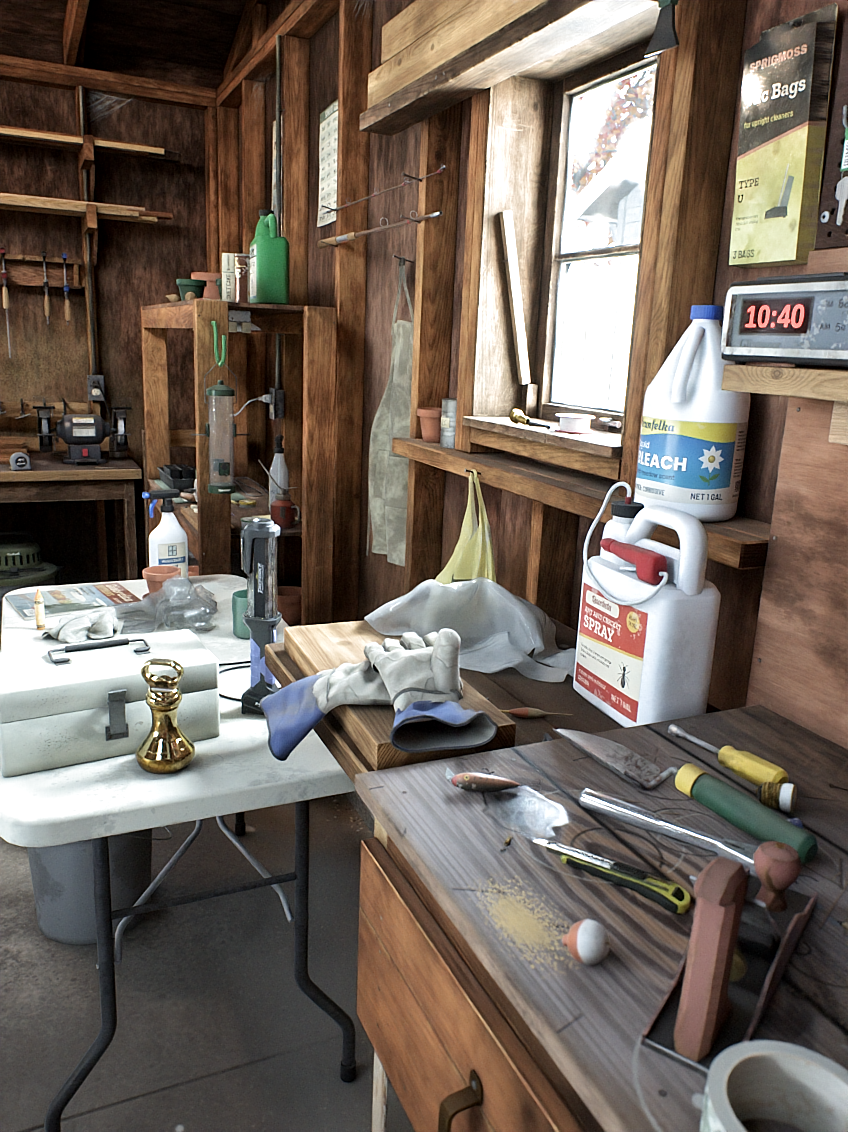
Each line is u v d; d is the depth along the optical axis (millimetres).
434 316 2139
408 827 844
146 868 2121
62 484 3514
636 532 1195
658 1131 526
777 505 1137
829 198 1040
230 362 3521
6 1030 1785
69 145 3624
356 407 2750
